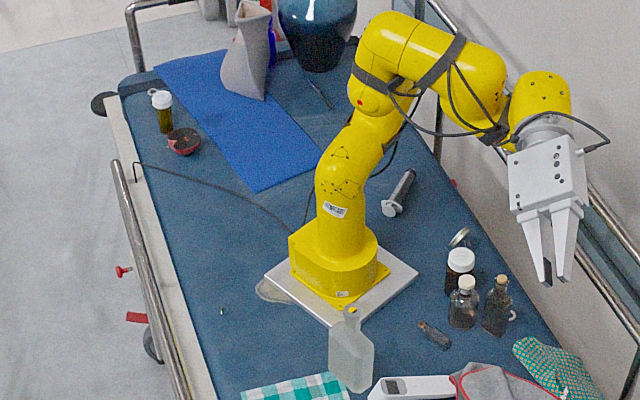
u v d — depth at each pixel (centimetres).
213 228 180.6
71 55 358.3
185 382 155.5
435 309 165.2
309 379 154.8
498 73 124.4
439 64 125.1
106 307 267.6
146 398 245.0
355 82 134.9
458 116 126.2
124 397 245.3
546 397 149.3
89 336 260.1
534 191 116.8
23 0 388.3
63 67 352.7
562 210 113.9
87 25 373.1
